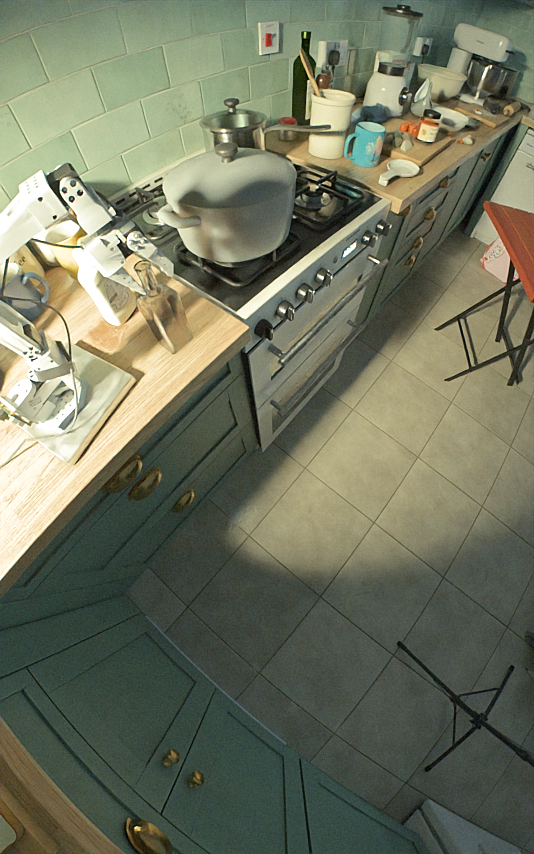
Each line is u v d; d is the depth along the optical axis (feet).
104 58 1.350
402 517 4.124
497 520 4.071
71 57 1.216
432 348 5.207
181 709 2.230
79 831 0.779
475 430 4.610
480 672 3.309
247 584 3.820
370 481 4.322
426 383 4.931
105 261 0.961
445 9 2.883
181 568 3.890
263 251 1.669
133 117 1.803
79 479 1.330
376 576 3.839
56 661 1.719
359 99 3.295
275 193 1.372
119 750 1.444
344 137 2.271
